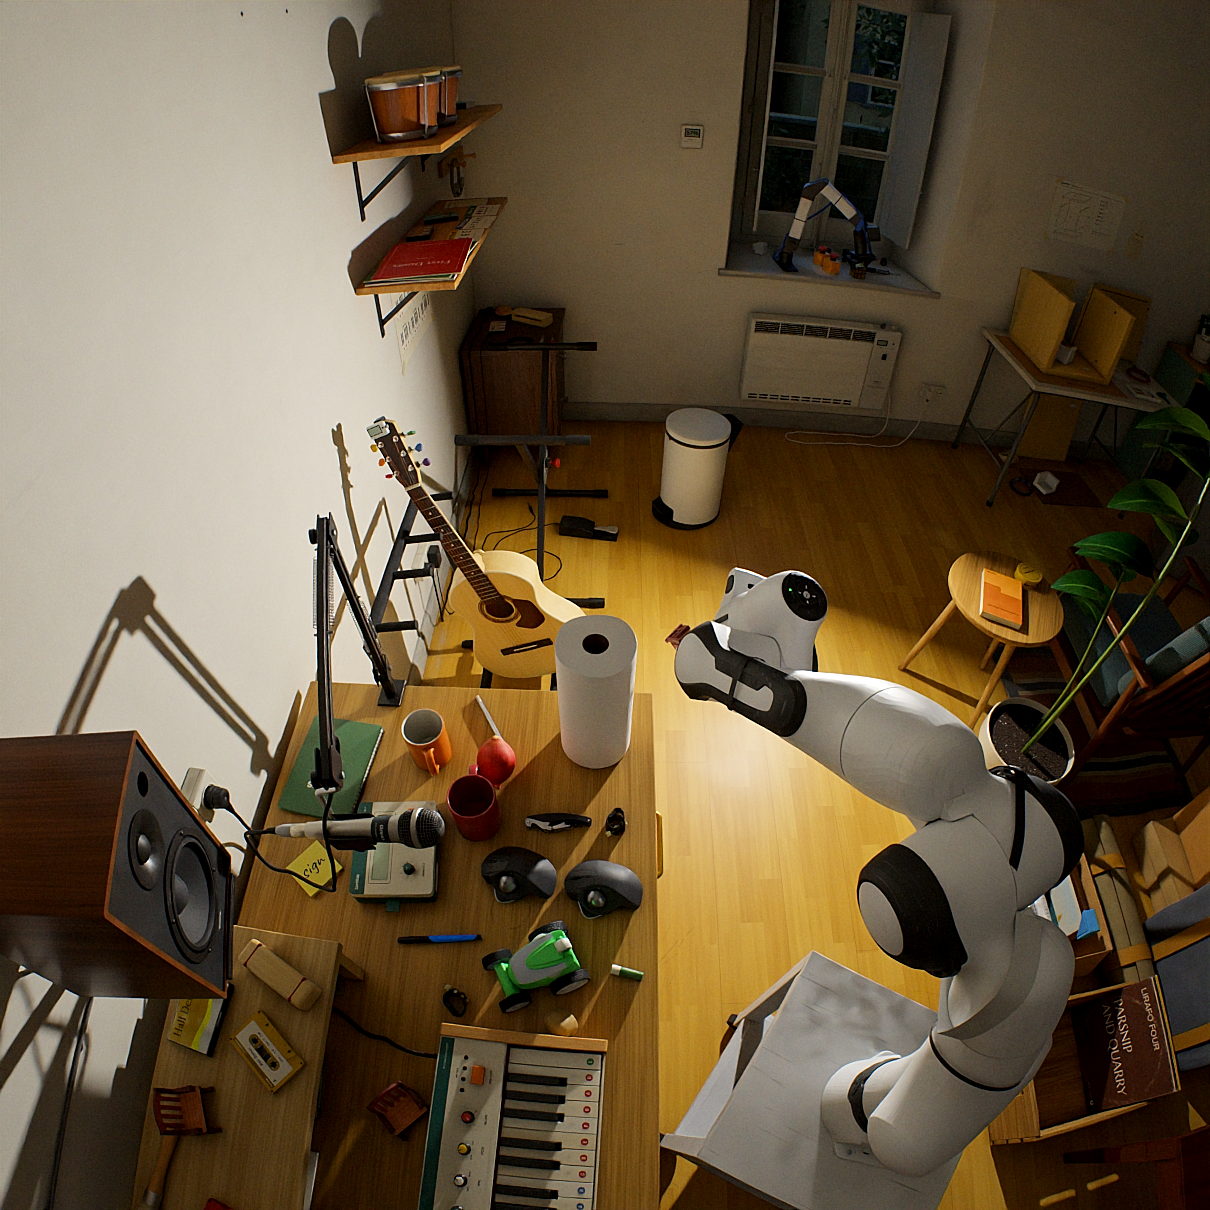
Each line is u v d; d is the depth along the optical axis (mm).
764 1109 832
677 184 2492
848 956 1628
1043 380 2463
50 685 630
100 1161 549
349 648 1630
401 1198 715
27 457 577
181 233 798
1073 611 1961
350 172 1371
